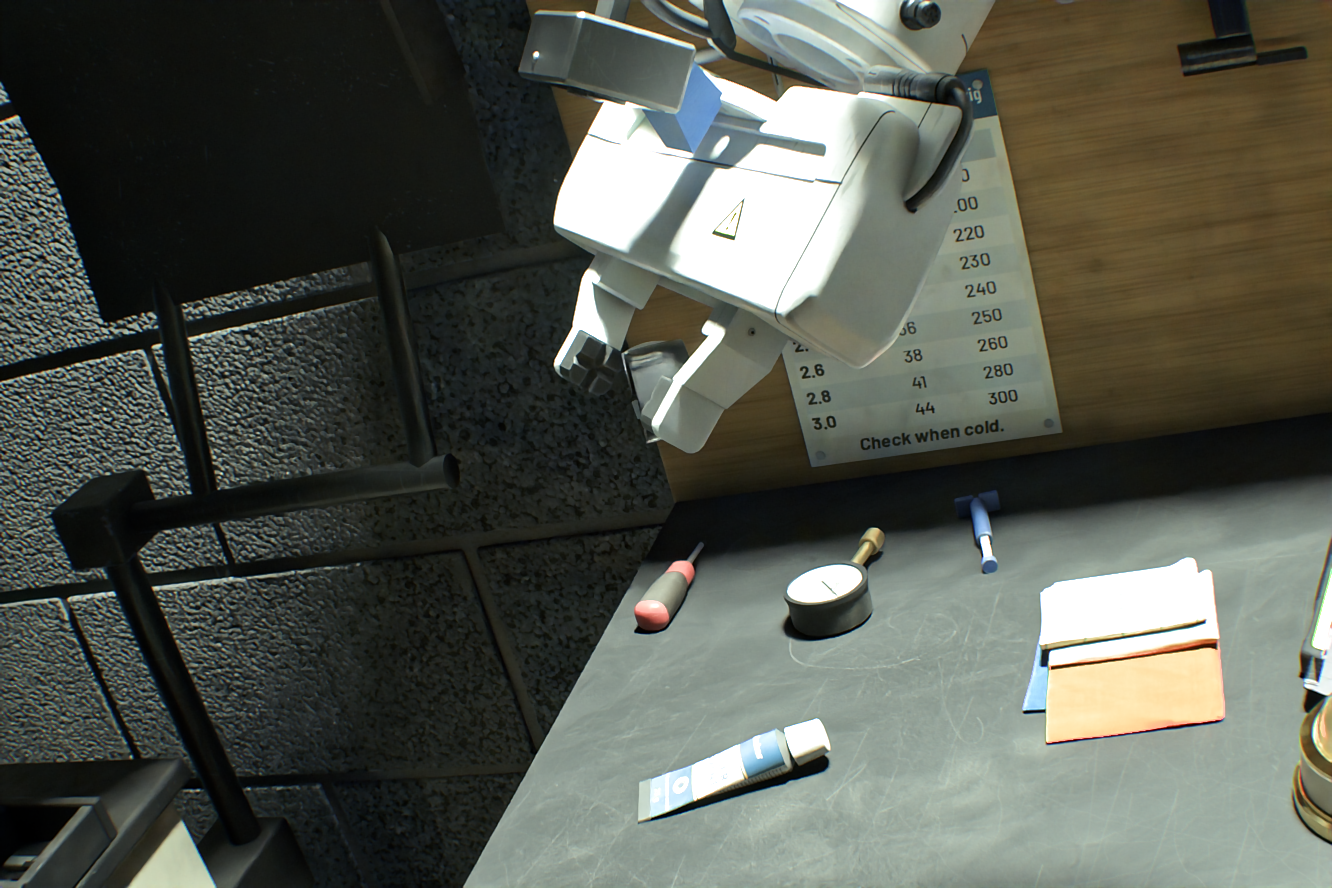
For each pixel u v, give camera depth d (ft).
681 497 4.080
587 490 4.227
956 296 3.644
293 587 4.643
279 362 4.310
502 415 4.195
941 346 3.708
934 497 3.703
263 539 4.595
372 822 4.995
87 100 3.734
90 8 3.540
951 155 1.468
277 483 3.946
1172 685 2.692
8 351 4.564
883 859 2.539
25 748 5.334
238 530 4.607
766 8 1.688
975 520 3.465
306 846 5.124
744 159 1.687
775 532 3.768
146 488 4.199
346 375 4.270
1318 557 2.969
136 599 4.216
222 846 4.537
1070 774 2.598
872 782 2.746
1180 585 2.959
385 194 3.683
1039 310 3.612
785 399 3.884
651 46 1.608
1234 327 3.497
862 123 1.508
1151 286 3.512
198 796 5.165
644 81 1.615
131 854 3.928
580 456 4.187
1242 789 2.415
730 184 1.670
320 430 4.372
